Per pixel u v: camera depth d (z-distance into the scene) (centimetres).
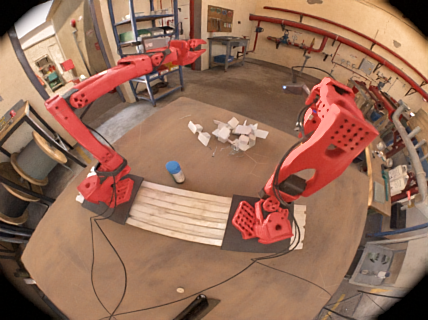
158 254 23.9
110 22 67.7
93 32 106.2
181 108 52.9
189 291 18.4
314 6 118.2
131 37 87.8
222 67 280.4
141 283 18.4
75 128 13.1
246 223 23.8
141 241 25.4
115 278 17.9
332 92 13.8
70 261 17.3
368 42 122.4
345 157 10.8
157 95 172.5
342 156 10.9
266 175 36.9
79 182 32.5
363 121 8.6
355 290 37.6
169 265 22.4
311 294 15.3
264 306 15.0
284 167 15.9
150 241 25.6
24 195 53.4
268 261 23.3
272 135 45.8
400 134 62.0
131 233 26.2
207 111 51.9
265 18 206.3
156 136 43.9
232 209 27.1
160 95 172.3
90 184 21.3
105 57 110.3
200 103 55.1
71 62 220.1
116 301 12.9
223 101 185.6
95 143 16.7
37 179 70.1
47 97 84.3
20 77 34.9
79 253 19.8
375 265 41.8
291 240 23.7
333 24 135.3
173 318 12.2
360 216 27.9
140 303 14.2
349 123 8.7
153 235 26.6
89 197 20.2
